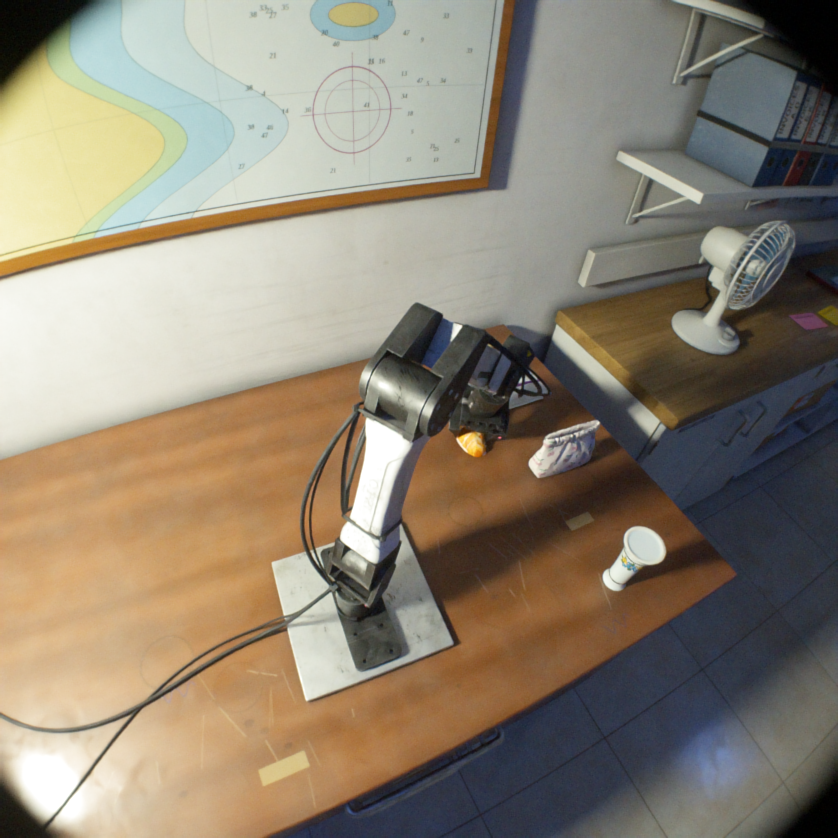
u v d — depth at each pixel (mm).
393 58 675
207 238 774
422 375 474
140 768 548
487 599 738
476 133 824
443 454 929
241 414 969
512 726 1390
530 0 702
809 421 2137
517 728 1387
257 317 925
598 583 765
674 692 1467
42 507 791
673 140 1051
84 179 608
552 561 788
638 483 909
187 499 826
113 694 605
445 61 709
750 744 1351
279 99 652
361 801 1087
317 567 615
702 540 829
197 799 532
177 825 509
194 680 630
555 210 1060
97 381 860
